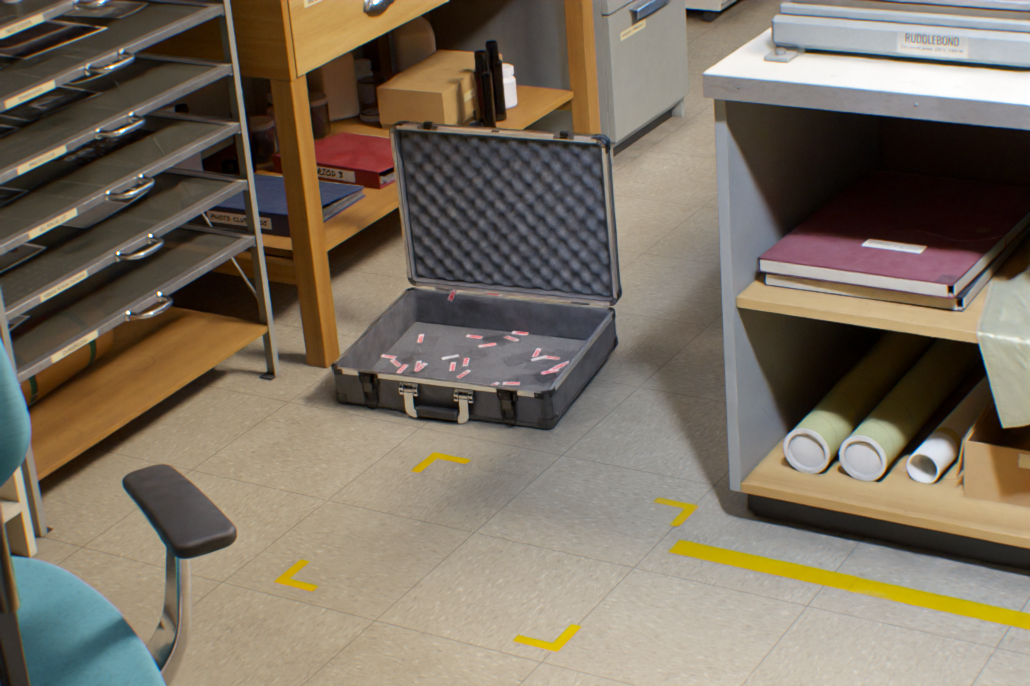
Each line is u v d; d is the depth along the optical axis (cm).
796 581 342.5
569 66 508.8
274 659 333.2
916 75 316.0
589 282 423.1
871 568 344.4
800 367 371.3
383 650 333.2
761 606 336.5
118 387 403.4
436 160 424.6
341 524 371.3
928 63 320.8
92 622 239.8
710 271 461.9
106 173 423.1
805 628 329.7
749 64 327.2
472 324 435.7
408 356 427.7
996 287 337.8
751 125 338.5
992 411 352.5
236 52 402.8
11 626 91.5
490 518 369.2
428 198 430.3
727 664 322.3
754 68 325.1
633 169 524.4
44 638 238.6
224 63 403.6
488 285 433.0
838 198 365.0
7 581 89.6
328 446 399.2
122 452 403.5
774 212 351.5
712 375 414.5
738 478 355.5
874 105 312.3
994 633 324.4
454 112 490.3
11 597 89.9
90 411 394.6
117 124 377.3
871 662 319.8
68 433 386.8
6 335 360.2
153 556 366.1
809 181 362.6
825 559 348.1
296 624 342.2
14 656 91.9
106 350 413.6
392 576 353.7
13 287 371.3
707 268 463.5
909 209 357.2
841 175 374.8
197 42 414.1
